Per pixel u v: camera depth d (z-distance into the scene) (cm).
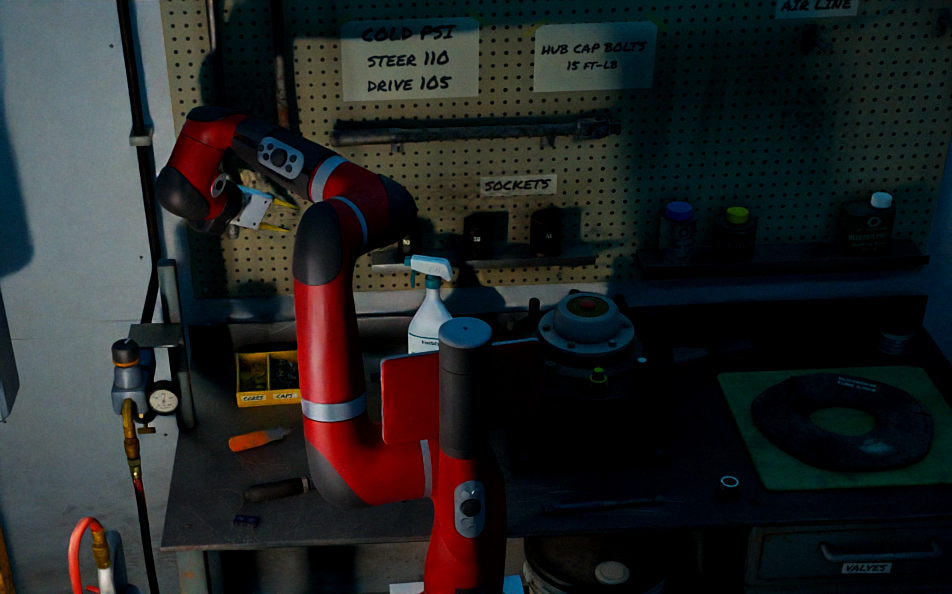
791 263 280.6
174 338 256.2
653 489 254.3
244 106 268.9
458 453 215.9
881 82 271.0
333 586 340.8
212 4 253.2
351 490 222.5
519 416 220.9
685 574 304.6
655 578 282.8
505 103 270.5
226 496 255.7
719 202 284.0
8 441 313.5
